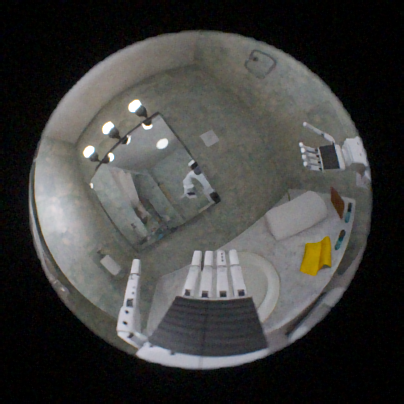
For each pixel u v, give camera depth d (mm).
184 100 386
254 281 315
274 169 537
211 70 293
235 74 240
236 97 407
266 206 578
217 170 494
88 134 306
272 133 446
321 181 278
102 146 367
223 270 104
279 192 575
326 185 248
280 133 390
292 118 244
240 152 490
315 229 228
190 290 77
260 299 203
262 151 503
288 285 158
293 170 469
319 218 214
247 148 489
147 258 544
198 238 555
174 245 546
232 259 116
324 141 148
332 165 78
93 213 400
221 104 415
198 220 533
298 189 501
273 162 526
